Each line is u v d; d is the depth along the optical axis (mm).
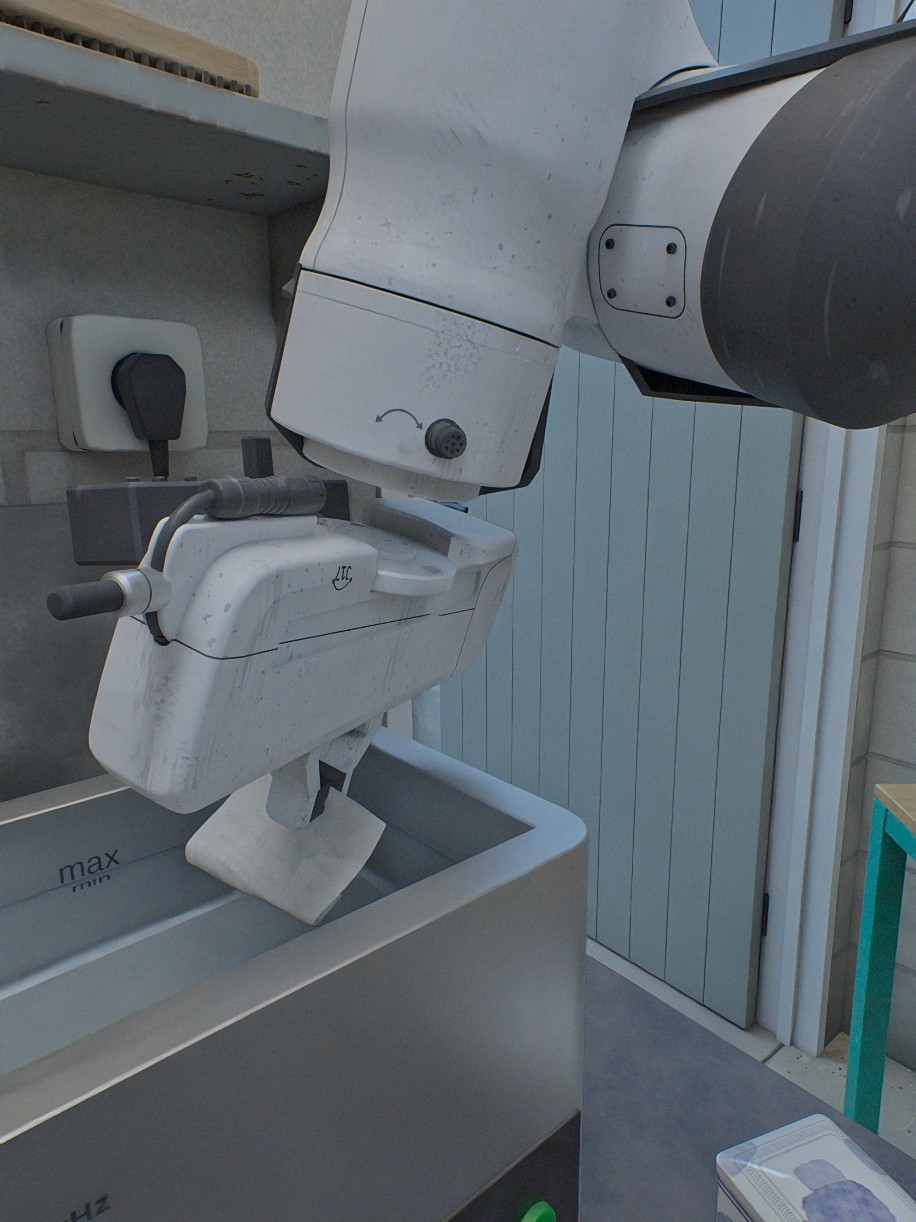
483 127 214
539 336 244
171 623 206
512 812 318
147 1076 196
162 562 198
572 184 229
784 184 213
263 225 614
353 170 231
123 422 523
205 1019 209
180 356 540
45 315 530
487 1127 284
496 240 227
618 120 234
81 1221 191
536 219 230
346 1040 235
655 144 251
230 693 215
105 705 219
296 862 317
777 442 1434
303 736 260
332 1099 235
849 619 1431
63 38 427
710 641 1596
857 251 206
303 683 248
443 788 348
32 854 325
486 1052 278
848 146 201
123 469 575
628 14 220
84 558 267
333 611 253
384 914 252
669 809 1734
